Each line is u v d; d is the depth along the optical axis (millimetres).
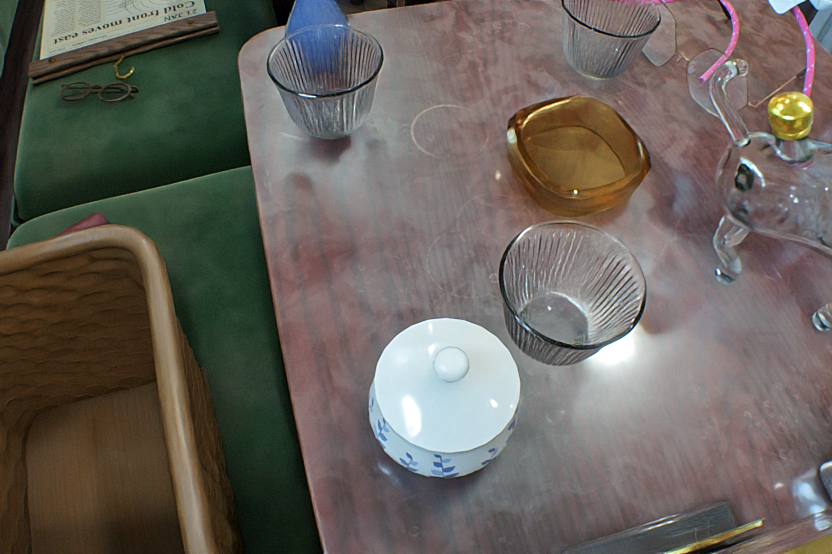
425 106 509
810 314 415
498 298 418
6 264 414
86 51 845
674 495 351
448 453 298
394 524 343
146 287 407
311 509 553
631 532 328
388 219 450
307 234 442
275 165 475
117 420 580
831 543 115
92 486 545
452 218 451
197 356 629
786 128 320
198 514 331
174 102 816
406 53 544
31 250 417
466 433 298
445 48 549
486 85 524
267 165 475
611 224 451
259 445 583
